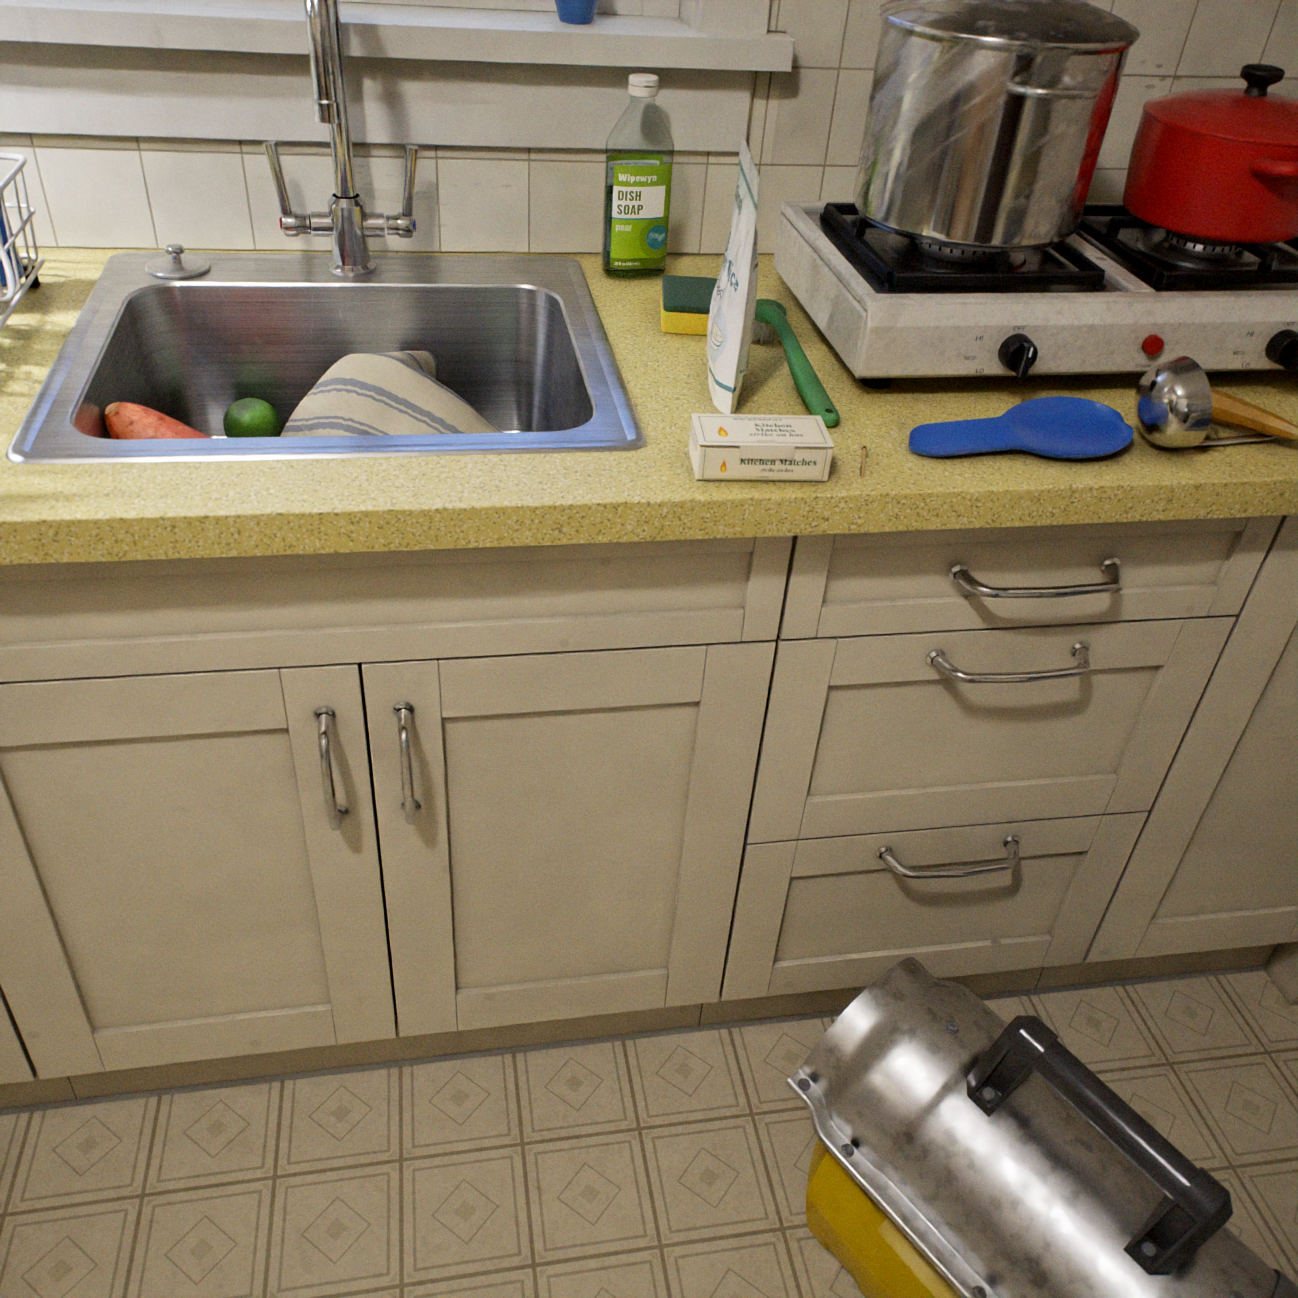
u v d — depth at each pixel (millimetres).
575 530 990
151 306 1294
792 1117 1543
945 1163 1168
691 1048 1615
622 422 1095
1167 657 1261
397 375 1237
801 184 1465
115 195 1340
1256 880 1550
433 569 1045
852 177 1471
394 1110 1516
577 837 1283
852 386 1198
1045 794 1362
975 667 1221
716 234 1484
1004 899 1483
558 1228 1408
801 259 1297
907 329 1124
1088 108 1099
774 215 1482
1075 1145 1156
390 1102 1524
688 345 1257
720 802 1277
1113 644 1235
